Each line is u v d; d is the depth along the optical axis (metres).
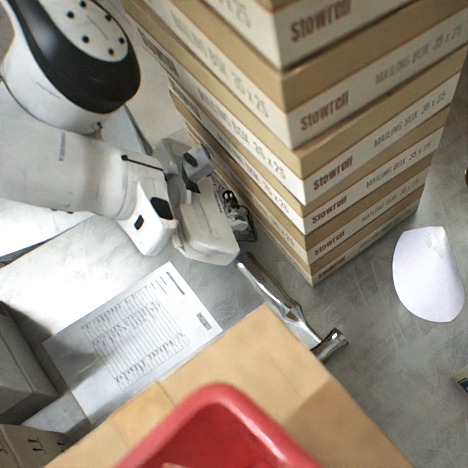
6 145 0.372
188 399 0.208
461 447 0.587
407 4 0.338
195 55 0.419
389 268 0.684
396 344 0.639
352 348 0.635
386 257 0.692
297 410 0.346
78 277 0.666
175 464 0.224
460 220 0.720
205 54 0.394
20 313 0.643
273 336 0.368
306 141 0.379
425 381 0.619
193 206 0.542
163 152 0.543
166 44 0.451
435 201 0.733
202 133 0.602
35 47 0.350
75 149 0.415
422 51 0.393
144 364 0.618
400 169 0.551
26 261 0.674
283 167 0.421
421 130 0.506
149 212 0.467
